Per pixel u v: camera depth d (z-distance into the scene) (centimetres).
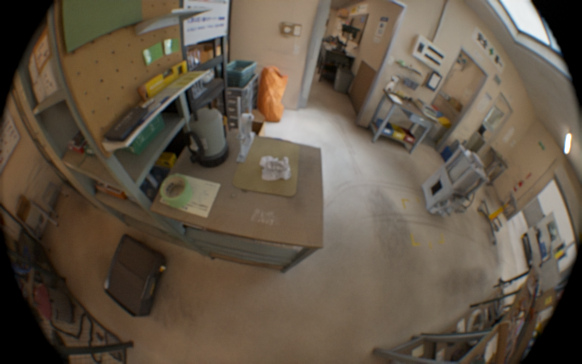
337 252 127.6
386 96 199.1
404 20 118.6
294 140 205.9
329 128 236.6
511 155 198.8
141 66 27.7
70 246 57.4
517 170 175.2
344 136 230.7
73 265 49.2
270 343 76.2
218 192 52.1
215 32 59.9
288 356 70.7
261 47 177.5
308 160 68.3
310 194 58.2
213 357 60.2
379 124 227.0
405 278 115.3
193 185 51.6
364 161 204.2
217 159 55.8
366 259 125.8
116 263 68.2
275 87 195.0
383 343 76.7
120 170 32.0
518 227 187.5
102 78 16.7
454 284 107.0
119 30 14.2
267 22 150.1
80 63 8.7
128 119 25.1
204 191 51.1
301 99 247.6
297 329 85.5
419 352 54.7
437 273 117.6
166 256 99.2
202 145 47.2
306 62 190.6
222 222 46.2
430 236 146.7
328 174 179.7
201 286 93.3
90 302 40.9
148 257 82.2
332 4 434.5
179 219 43.5
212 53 144.1
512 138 171.5
